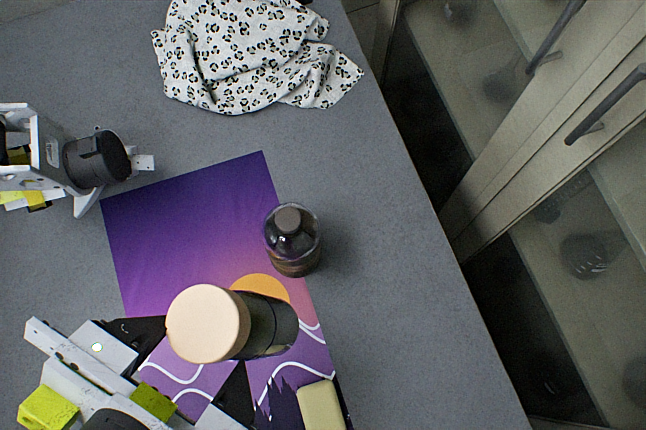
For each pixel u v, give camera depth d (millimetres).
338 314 751
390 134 827
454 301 756
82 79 851
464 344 740
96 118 832
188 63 805
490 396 721
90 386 332
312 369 729
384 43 1335
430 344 740
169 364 730
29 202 592
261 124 831
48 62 859
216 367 729
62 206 792
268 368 729
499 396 721
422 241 780
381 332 744
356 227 786
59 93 844
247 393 393
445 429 710
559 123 744
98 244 777
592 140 696
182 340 399
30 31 875
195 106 839
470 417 714
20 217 787
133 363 364
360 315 750
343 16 886
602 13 600
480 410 716
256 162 812
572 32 659
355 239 781
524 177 901
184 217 788
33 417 329
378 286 762
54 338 353
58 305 752
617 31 589
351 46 870
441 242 780
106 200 794
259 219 788
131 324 384
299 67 832
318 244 665
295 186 803
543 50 657
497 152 963
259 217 788
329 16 886
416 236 782
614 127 648
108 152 600
